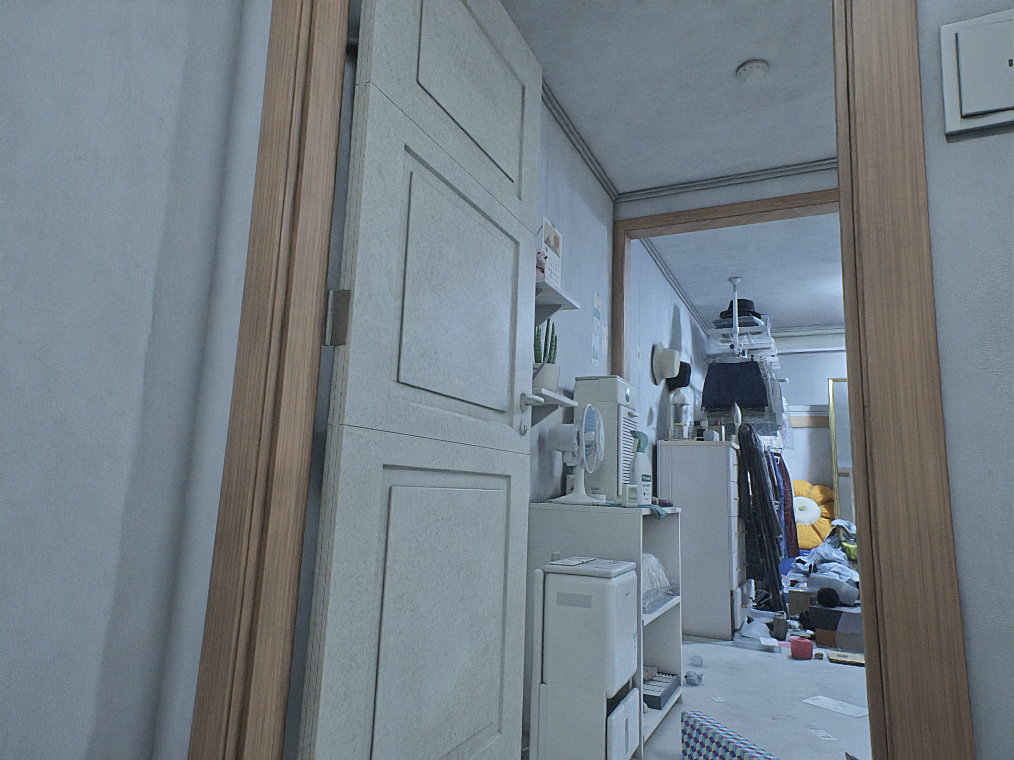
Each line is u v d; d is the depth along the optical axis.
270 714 1.012
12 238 0.868
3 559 0.845
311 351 1.138
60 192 0.924
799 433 5.815
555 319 2.640
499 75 1.774
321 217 1.158
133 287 1.013
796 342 5.923
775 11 2.151
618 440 2.536
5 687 0.844
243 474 1.020
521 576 1.766
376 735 1.187
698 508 3.877
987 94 0.680
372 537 1.191
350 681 1.124
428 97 1.449
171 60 1.092
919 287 0.675
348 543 1.131
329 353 1.406
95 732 0.941
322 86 1.176
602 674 1.736
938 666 0.617
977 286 0.664
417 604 1.319
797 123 2.771
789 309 5.429
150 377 1.031
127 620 0.986
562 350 2.698
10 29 0.881
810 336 5.883
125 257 1.004
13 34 0.883
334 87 1.225
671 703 2.354
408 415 1.310
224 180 1.172
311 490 1.341
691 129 2.837
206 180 1.142
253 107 1.172
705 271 4.593
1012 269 0.655
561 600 1.811
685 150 3.008
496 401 1.678
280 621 1.036
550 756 1.753
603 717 1.717
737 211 3.197
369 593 1.178
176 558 1.061
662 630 2.604
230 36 1.205
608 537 2.133
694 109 2.693
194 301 1.109
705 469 3.898
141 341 1.021
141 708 1.002
